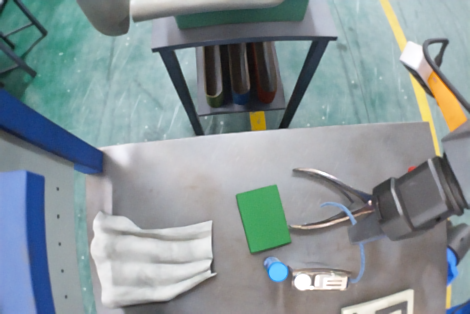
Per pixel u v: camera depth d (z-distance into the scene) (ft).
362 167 1.593
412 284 1.432
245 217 1.508
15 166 0.825
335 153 1.611
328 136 1.633
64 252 1.095
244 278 1.466
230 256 1.492
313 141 1.626
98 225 1.441
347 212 1.049
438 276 1.433
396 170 1.588
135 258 1.437
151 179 1.581
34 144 0.951
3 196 0.413
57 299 0.944
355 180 1.577
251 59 3.765
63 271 1.051
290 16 1.854
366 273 1.459
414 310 1.391
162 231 1.422
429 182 0.673
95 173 1.588
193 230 1.429
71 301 1.050
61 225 1.112
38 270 0.414
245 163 1.600
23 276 0.382
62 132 1.153
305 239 1.509
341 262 1.478
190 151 1.615
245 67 3.737
